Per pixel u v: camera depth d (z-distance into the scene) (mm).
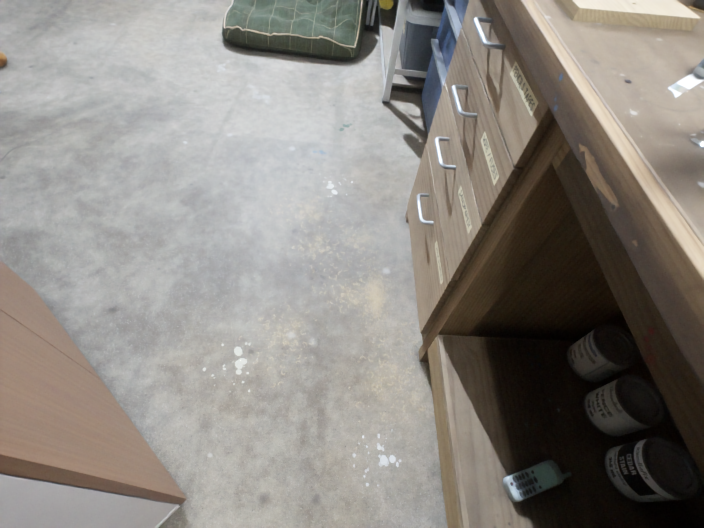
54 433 484
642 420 806
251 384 1070
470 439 853
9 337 607
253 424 1008
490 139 701
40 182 1422
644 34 519
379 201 1572
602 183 363
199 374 1070
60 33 2055
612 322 1032
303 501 918
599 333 918
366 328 1217
